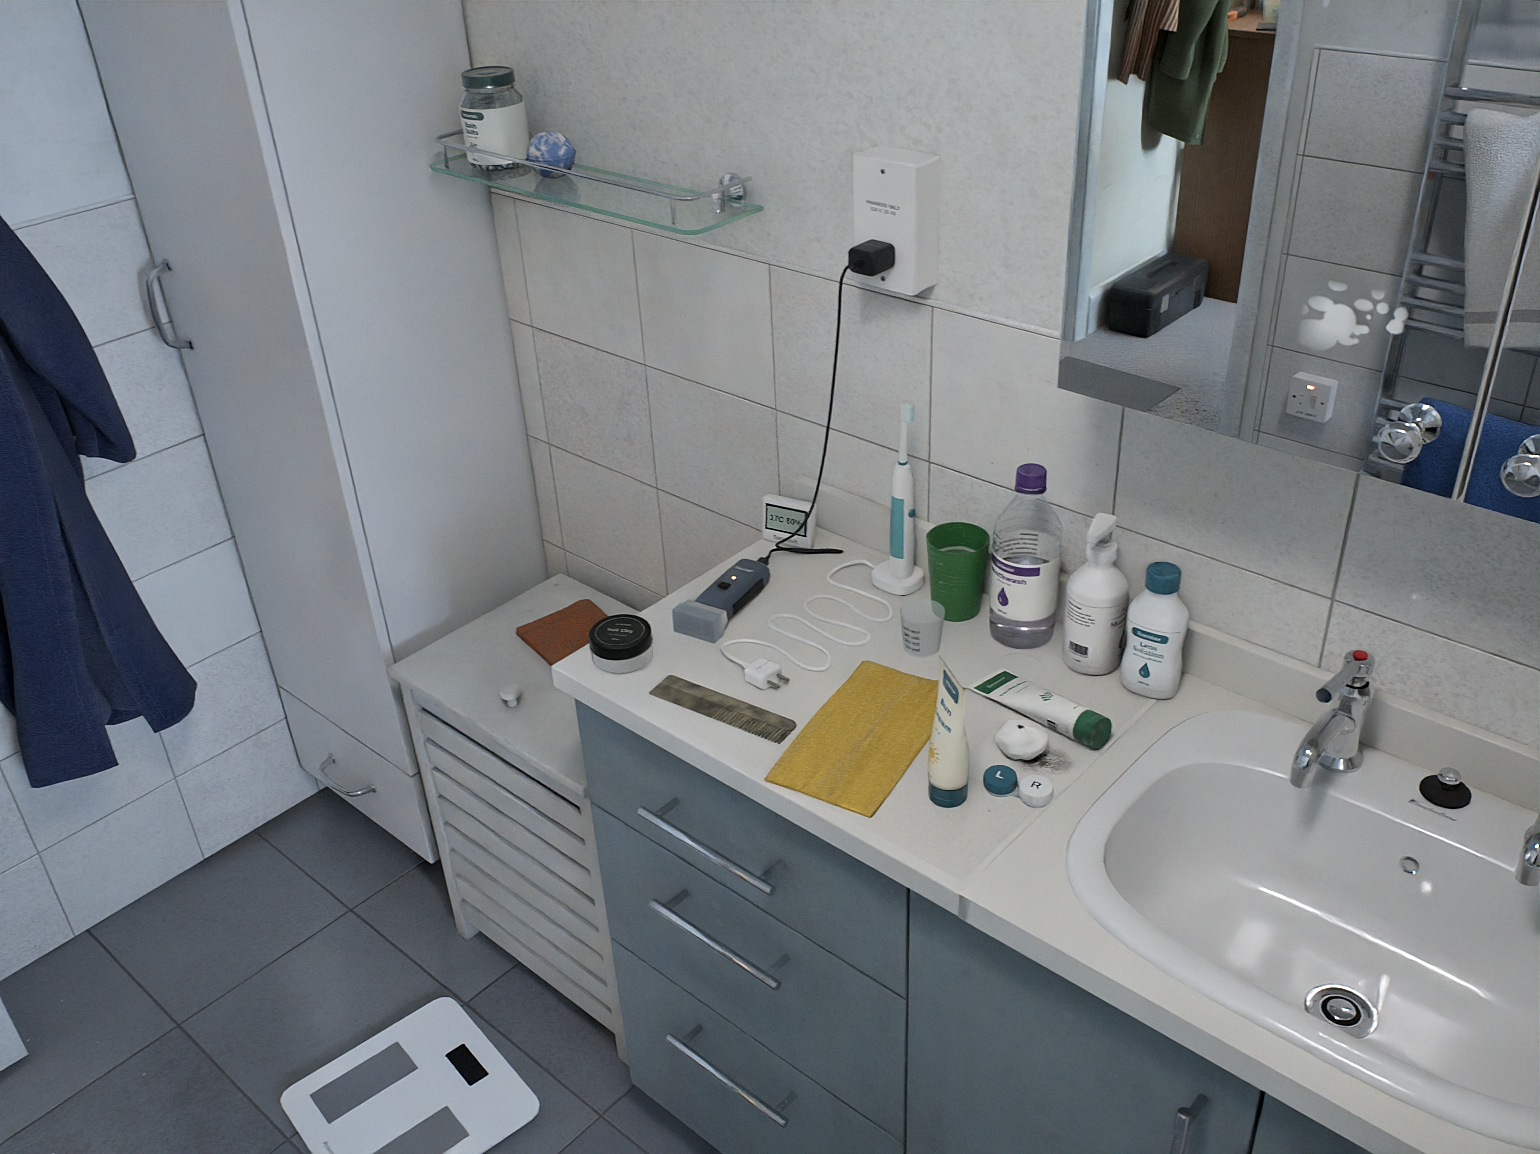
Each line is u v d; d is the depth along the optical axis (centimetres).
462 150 197.6
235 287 197.0
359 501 204.2
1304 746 127.9
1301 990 131.3
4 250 185.0
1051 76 135.2
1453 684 133.5
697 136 171.0
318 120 179.6
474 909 232.3
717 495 198.1
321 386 193.1
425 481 212.2
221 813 258.6
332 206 185.1
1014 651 157.7
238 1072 217.6
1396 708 136.8
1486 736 132.1
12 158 195.4
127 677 216.0
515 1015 224.8
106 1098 214.6
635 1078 199.0
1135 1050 122.1
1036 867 128.3
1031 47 135.3
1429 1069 123.1
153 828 248.6
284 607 236.3
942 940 134.5
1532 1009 125.8
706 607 163.0
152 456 225.2
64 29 194.9
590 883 197.6
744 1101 178.5
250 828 264.9
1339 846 135.3
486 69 183.3
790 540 178.8
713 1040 177.0
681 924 160.2
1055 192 140.4
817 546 179.5
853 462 176.4
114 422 204.1
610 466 212.9
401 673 207.8
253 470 220.3
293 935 242.1
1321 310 109.9
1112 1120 128.5
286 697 254.5
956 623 163.0
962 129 144.7
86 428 203.5
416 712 212.7
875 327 164.0
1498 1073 122.1
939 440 164.8
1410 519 129.3
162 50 181.8
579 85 181.5
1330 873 136.9
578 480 220.5
